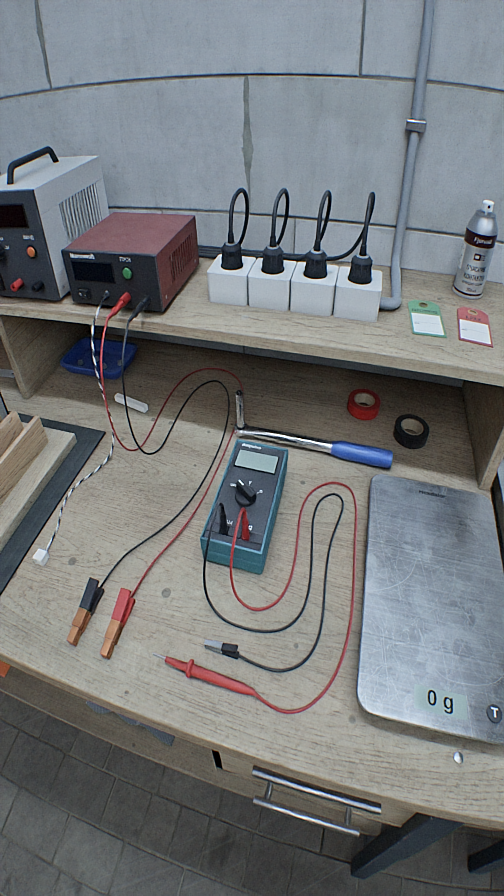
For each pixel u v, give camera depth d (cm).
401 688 45.0
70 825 106.5
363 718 45.9
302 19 59.1
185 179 78.7
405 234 73.1
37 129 80.0
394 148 66.0
